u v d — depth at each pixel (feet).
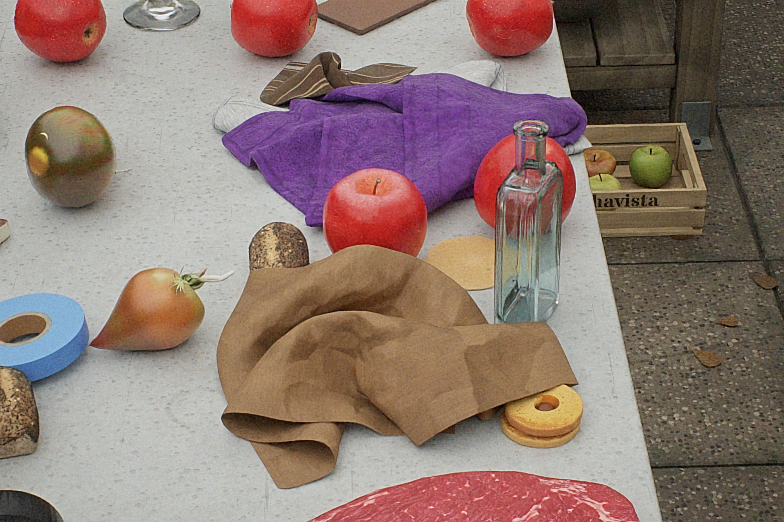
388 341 4.585
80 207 5.525
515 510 4.267
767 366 8.921
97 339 4.861
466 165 5.451
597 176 10.027
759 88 11.263
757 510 8.055
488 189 5.227
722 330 9.178
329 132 5.619
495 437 4.588
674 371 8.899
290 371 4.606
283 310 4.827
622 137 10.360
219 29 6.505
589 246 5.304
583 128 5.743
